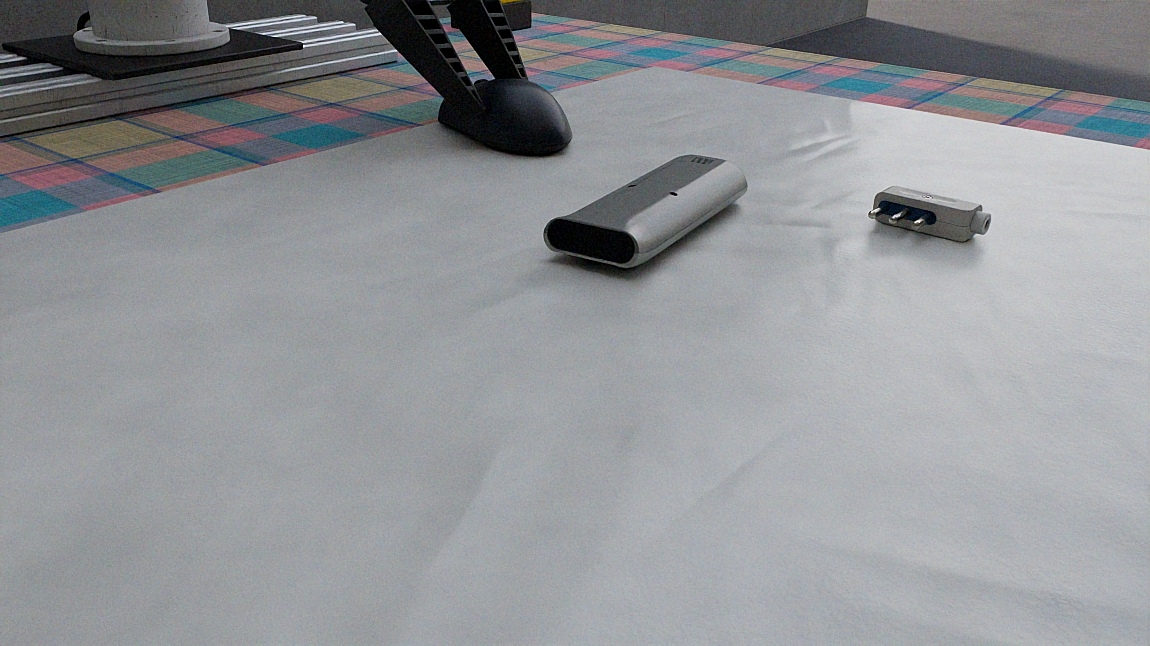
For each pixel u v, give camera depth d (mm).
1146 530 339
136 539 326
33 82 775
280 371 429
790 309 494
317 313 481
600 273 531
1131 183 687
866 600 305
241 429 387
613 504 347
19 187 646
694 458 374
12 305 484
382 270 530
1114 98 921
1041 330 477
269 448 376
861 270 540
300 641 286
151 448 374
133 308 483
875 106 875
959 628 295
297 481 357
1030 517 344
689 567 318
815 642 289
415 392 415
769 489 357
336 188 651
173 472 361
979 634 293
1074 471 370
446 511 342
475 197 639
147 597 302
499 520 338
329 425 391
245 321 472
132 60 825
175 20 854
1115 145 774
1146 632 295
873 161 725
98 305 486
